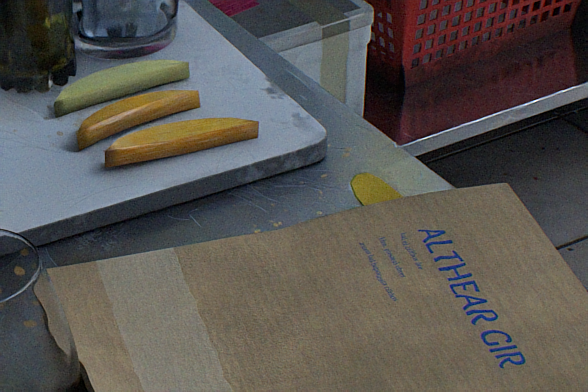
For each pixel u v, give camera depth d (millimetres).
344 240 821
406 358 734
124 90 974
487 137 2434
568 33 2315
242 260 822
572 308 756
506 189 843
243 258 823
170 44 1035
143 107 936
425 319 758
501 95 2175
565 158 2354
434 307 765
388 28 2373
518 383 712
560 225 2201
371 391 718
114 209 870
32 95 994
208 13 1105
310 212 864
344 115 955
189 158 902
